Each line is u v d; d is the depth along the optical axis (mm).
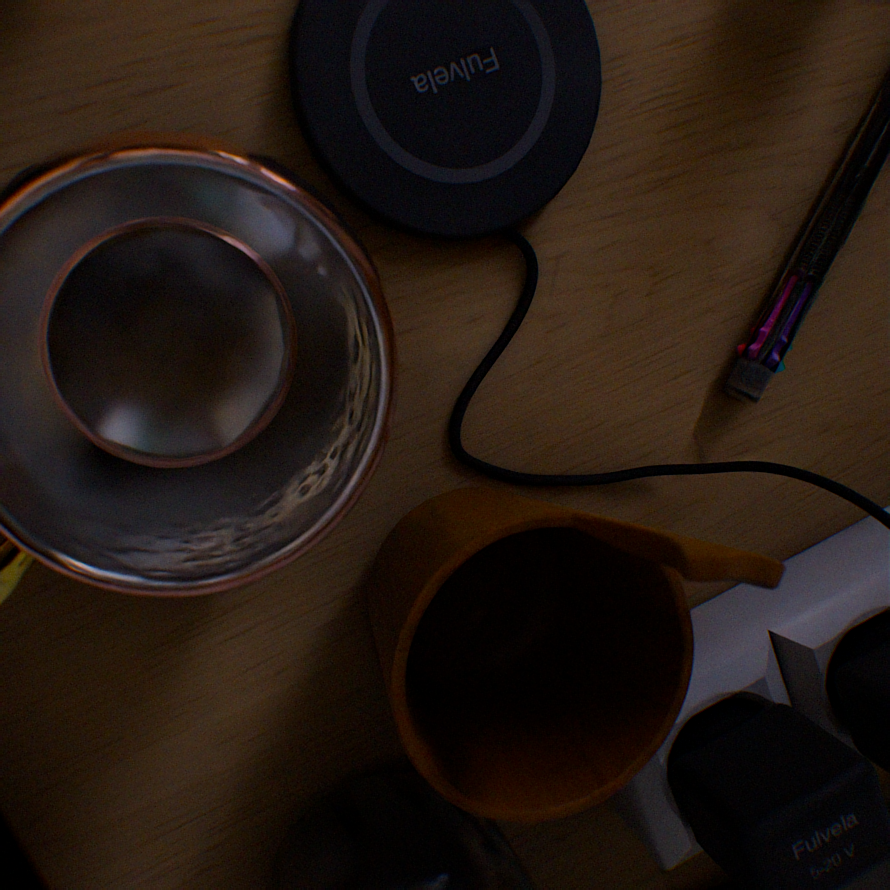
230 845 292
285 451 262
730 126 301
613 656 269
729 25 296
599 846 328
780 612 299
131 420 263
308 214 172
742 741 270
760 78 301
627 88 290
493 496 262
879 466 336
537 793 244
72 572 170
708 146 300
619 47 287
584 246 294
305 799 296
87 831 279
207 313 265
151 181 240
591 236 294
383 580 261
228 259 264
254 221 253
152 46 252
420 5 260
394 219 267
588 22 274
